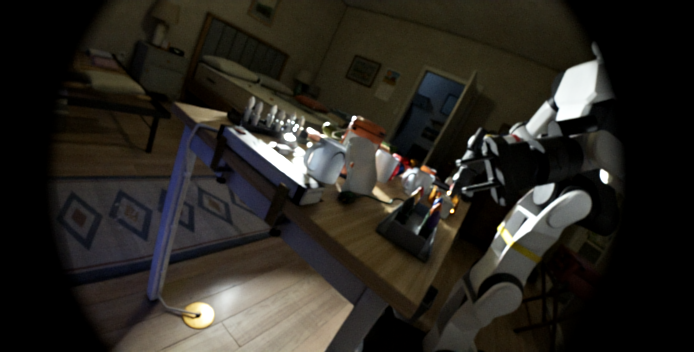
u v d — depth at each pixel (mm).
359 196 603
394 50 4473
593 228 661
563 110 692
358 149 626
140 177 1483
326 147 587
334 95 5136
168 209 737
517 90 3483
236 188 578
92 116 1848
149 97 1818
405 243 462
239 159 508
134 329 732
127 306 789
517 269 724
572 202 622
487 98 3706
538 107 3342
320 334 1085
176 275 1017
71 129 1529
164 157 1853
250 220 1639
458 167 3106
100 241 949
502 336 1642
